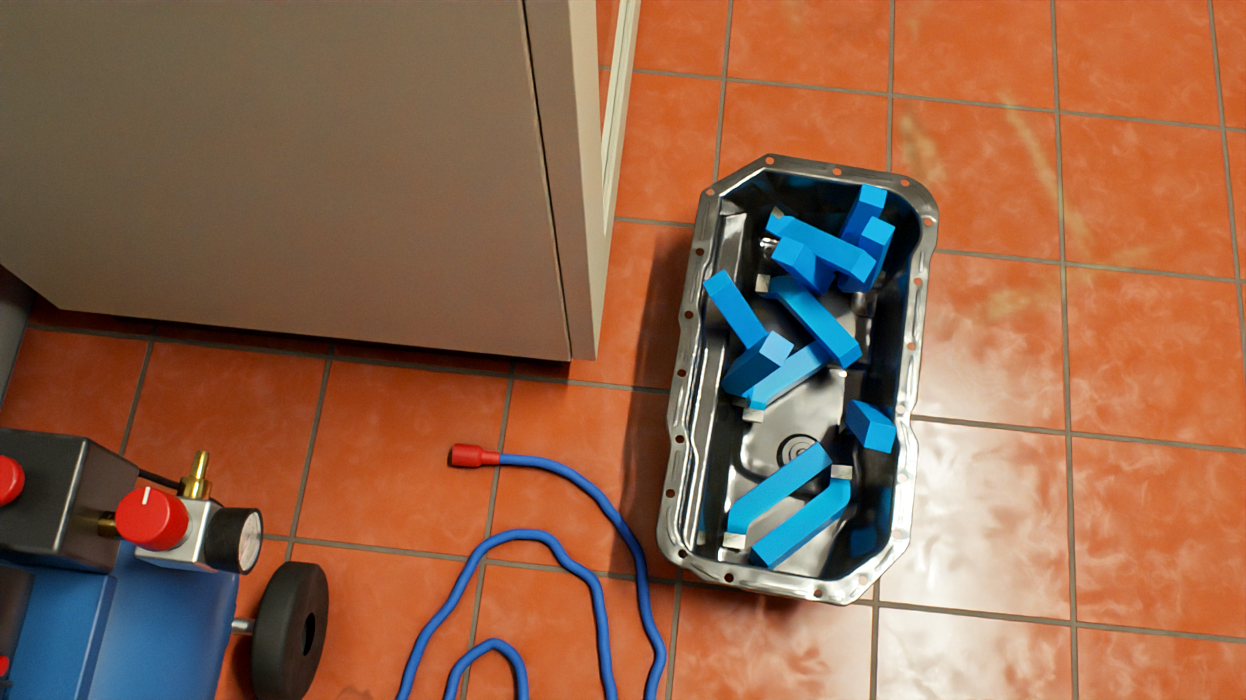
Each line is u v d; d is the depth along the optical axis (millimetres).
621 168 1242
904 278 1075
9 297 1138
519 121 655
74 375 1156
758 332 1086
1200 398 1149
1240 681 1049
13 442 698
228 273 947
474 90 628
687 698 1045
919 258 1073
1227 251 1208
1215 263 1203
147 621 794
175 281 980
